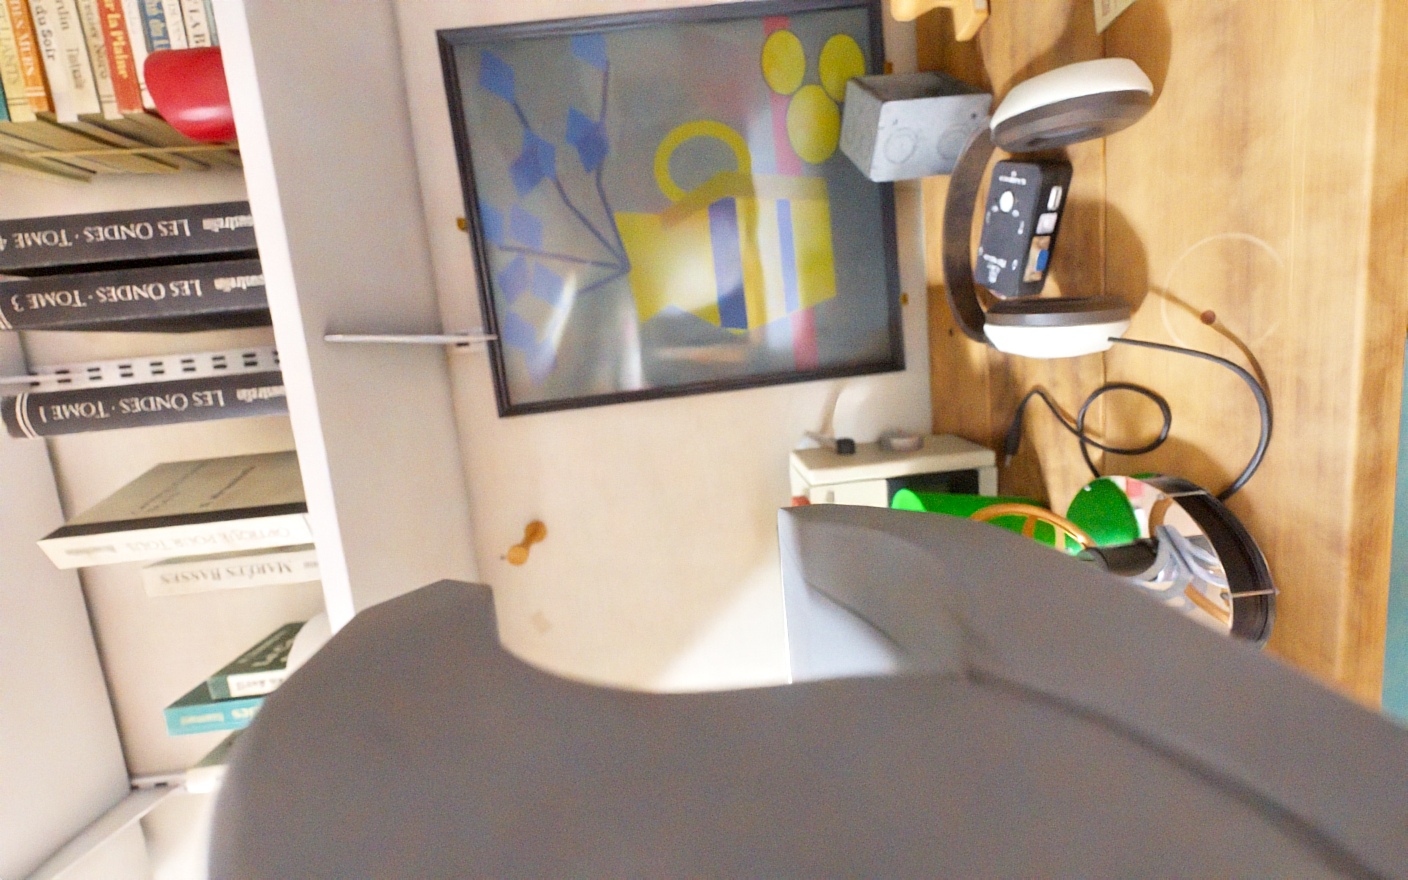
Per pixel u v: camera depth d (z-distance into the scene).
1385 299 0.213
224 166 0.542
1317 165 0.222
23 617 0.521
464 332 0.561
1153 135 0.295
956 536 0.074
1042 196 0.359
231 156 0.484
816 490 0.460
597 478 0.598
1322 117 0.219
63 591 0.555
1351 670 0.232
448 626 0.065
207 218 0.373
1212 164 0.265
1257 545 0.258
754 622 0.628
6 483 0.518
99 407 0.384
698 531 0.611
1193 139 0.273
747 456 0.604
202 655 0.601
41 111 0.395
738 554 0.617
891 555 0.078
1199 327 0.279
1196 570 0.267
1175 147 0.283
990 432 0.481
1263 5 0.236
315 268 0.368
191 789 0.472
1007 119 0.302
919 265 0.588
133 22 0.392
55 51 0.394
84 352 0.556
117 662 0.597
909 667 0.077
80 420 0.385
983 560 0.065
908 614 0.075
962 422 0.527
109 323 0.400
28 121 0.398
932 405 0.587
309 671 0.060
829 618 0.096
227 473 0.446
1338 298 0.220
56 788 0.533
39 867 0.512
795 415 0.601
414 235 0.517
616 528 0.606
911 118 0.435
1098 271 0.342
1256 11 0.239
